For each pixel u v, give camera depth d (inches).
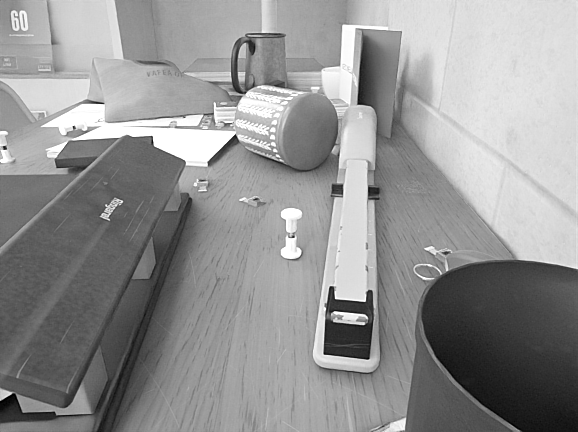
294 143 19.40
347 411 8.43
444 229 15.31
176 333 10.41
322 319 10.35
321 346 9.53
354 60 26.29
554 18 12.42
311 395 8.77
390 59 24.49
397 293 11.89
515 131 14.54
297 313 11.10
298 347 10.00
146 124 28.52
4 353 6.48
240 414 8.36
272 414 8.36
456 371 6.73
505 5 15.33
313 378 9.17
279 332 10.46
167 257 13.02
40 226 9.24
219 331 10.48
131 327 9.83
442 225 15.59
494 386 6.92
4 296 7.33
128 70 31.07
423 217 16.17
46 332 7.13
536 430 6.92
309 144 19.99
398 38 23.63
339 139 25.57
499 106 15.70
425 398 4.75
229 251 13.89
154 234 13.82
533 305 6.22
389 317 10.97
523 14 14.11
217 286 12.16
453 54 20.34
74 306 7.86
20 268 8.01
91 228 10.02
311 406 8.53
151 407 8.50
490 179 16.35
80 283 8.40
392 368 9.43
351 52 29.04
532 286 6.11
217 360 9.63
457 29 19.87
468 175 18.42
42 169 20.75
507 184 15.04
